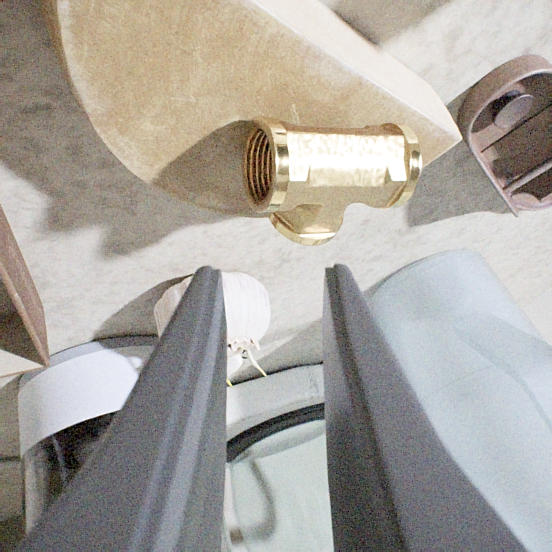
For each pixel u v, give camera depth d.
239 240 0.244
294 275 0.294
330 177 0.140
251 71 0.130
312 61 0.133
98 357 0.275
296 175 0.134
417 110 0.163
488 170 0.239
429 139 0.177
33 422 0.268
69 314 0.251
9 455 0.389
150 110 0.132
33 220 0.190
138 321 0.280
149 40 0.117
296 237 0.160
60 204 0.187
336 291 0.058
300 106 0.145
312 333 0.386
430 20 0.172
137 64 0.121
